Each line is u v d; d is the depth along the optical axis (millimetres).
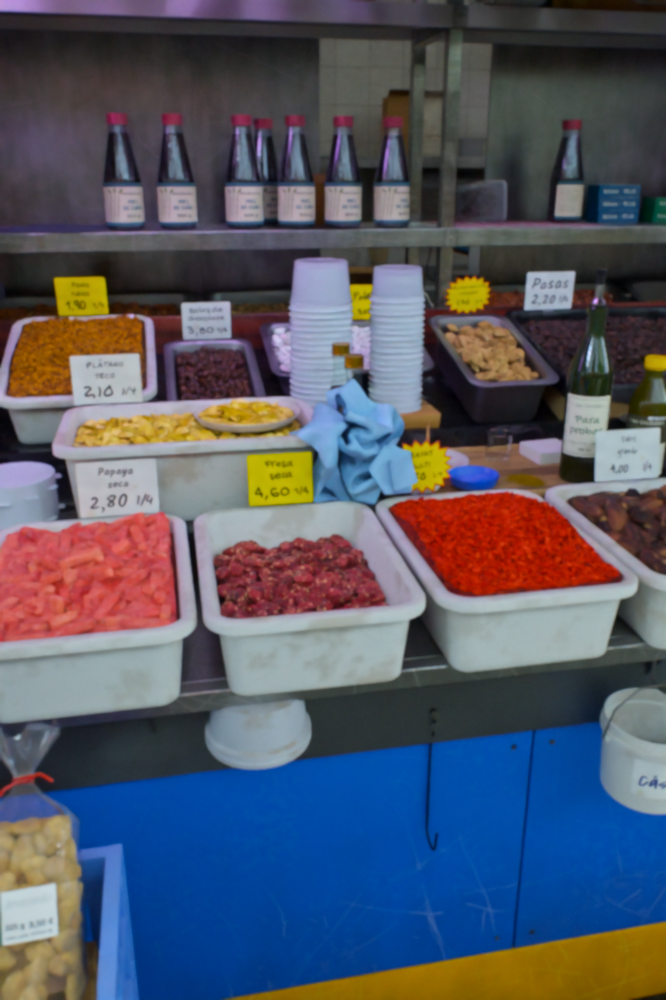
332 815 1250
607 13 1800
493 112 2126
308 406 1441
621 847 1388
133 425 1384
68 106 1940
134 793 1170
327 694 1058
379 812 1265
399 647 1027
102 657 948
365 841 1279
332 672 1019
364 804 1255
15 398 1446
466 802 1291
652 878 1427
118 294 2032
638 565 1094
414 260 2181
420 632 1157
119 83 1944
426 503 1301
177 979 1299
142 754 1134
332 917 1318
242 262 2142
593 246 2296
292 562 1190
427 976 1402
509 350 1700
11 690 942
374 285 1545
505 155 2168
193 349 1751
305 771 1214
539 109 2146
